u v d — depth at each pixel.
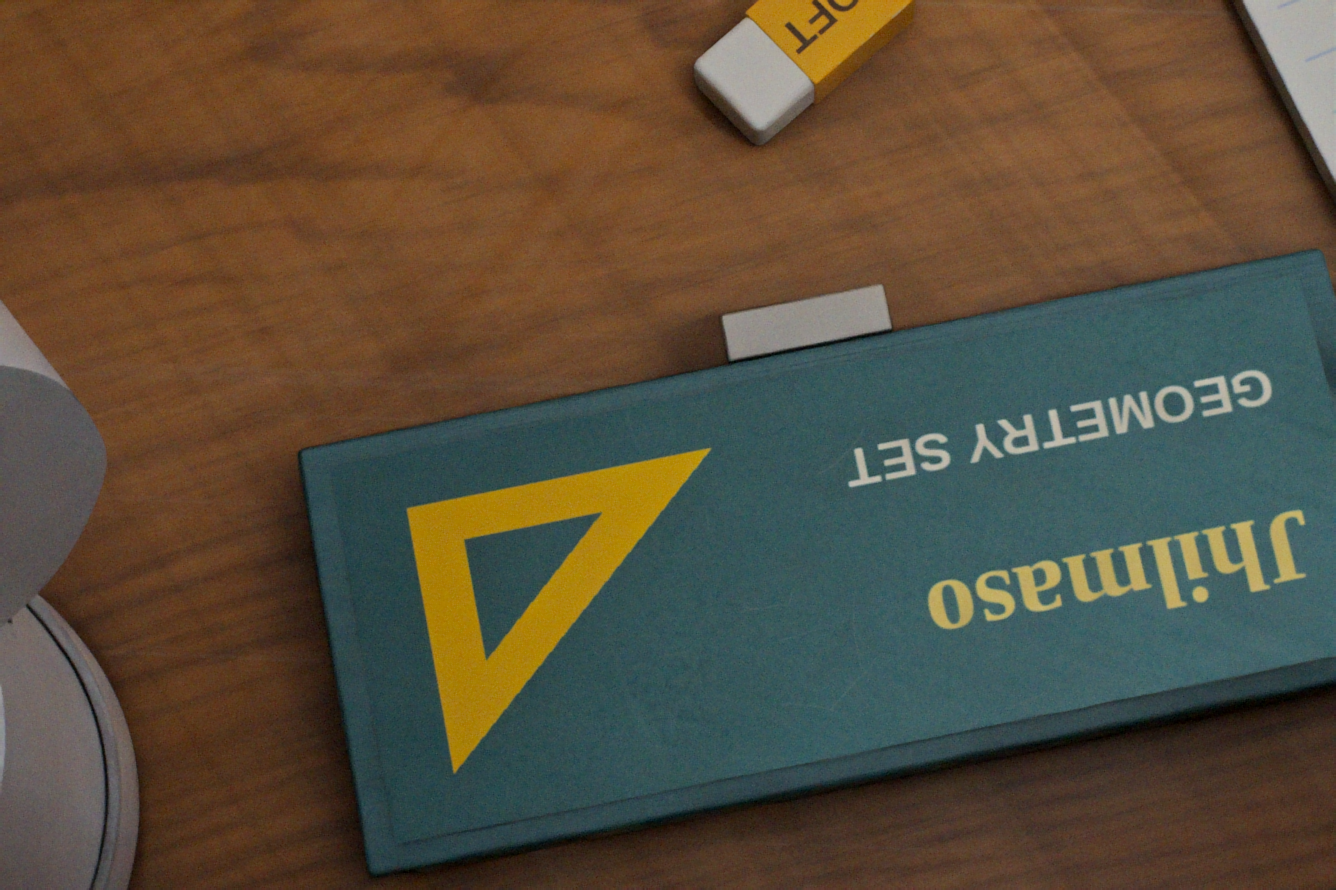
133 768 0.561
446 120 0.596
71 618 0.574
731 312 0.564
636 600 0.549
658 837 0.560
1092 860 0.556
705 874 0.558
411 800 0.542
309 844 0.562
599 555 0.551
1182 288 0.560
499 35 0.600
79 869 0.532
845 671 0.545
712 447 0.556
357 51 0.600
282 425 0.582
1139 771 0.560
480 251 0.589
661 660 0.546
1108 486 0.551
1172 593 0.546
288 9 0.603
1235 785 0.559
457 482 0.556
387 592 0.551
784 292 0.585
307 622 0.572
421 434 0.559
